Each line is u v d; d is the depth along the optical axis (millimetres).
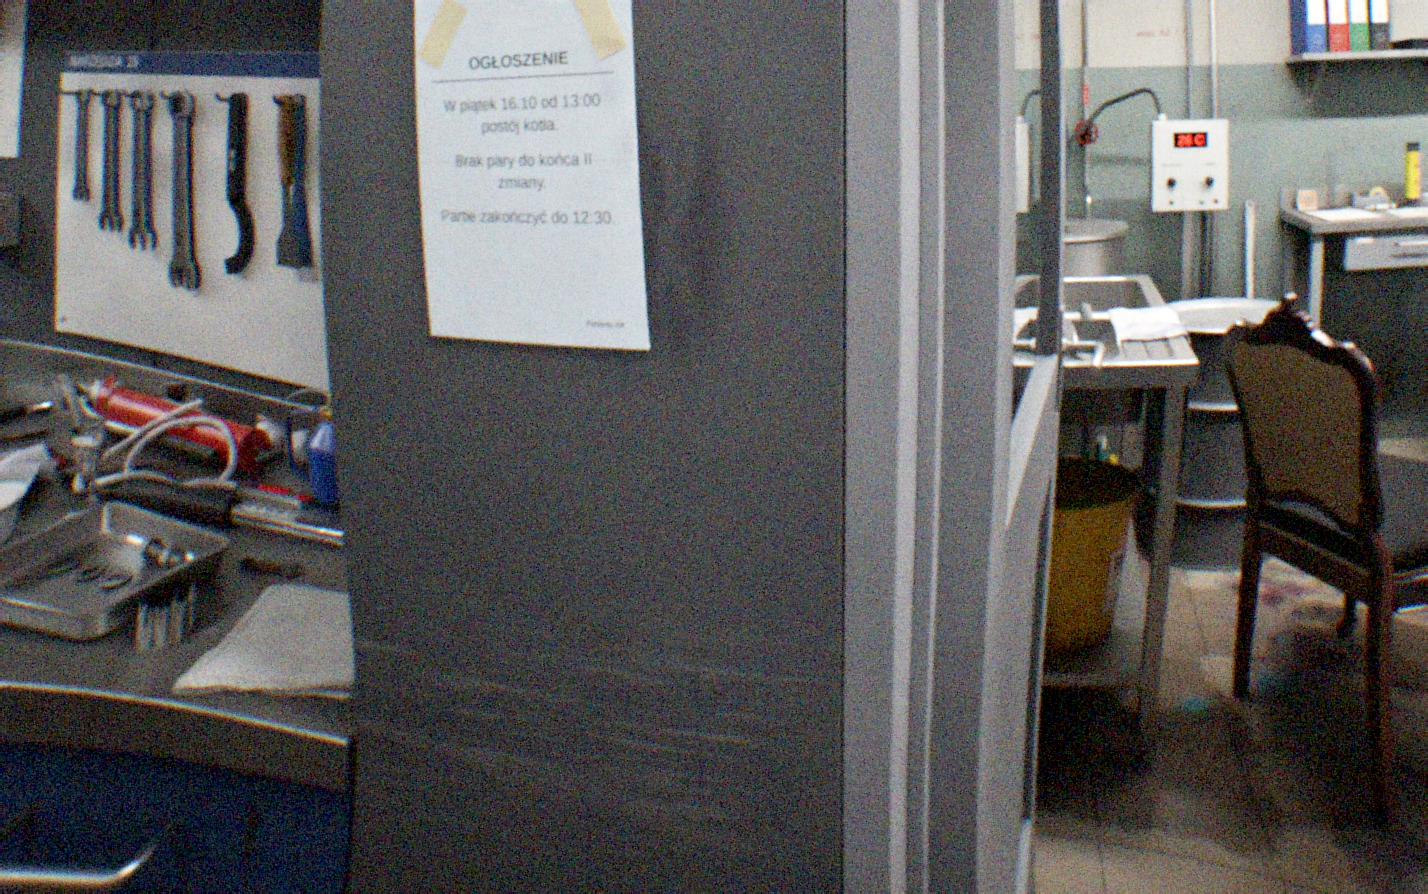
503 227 578
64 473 946
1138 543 2683
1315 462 1689
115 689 627
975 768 621
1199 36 3665
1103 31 3749
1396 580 1558
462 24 597
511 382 570
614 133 568
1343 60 3436
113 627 687
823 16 550
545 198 574
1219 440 2505
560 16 583
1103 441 2447
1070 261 3040
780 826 504
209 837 619
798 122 547
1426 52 3184
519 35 588
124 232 1252
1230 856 1434
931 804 627
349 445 592
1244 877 1399
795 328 536
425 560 572
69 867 606
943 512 653
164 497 882
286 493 963
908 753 566
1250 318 2724
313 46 1207
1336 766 1620
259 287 1183
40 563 782
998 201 666
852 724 503
